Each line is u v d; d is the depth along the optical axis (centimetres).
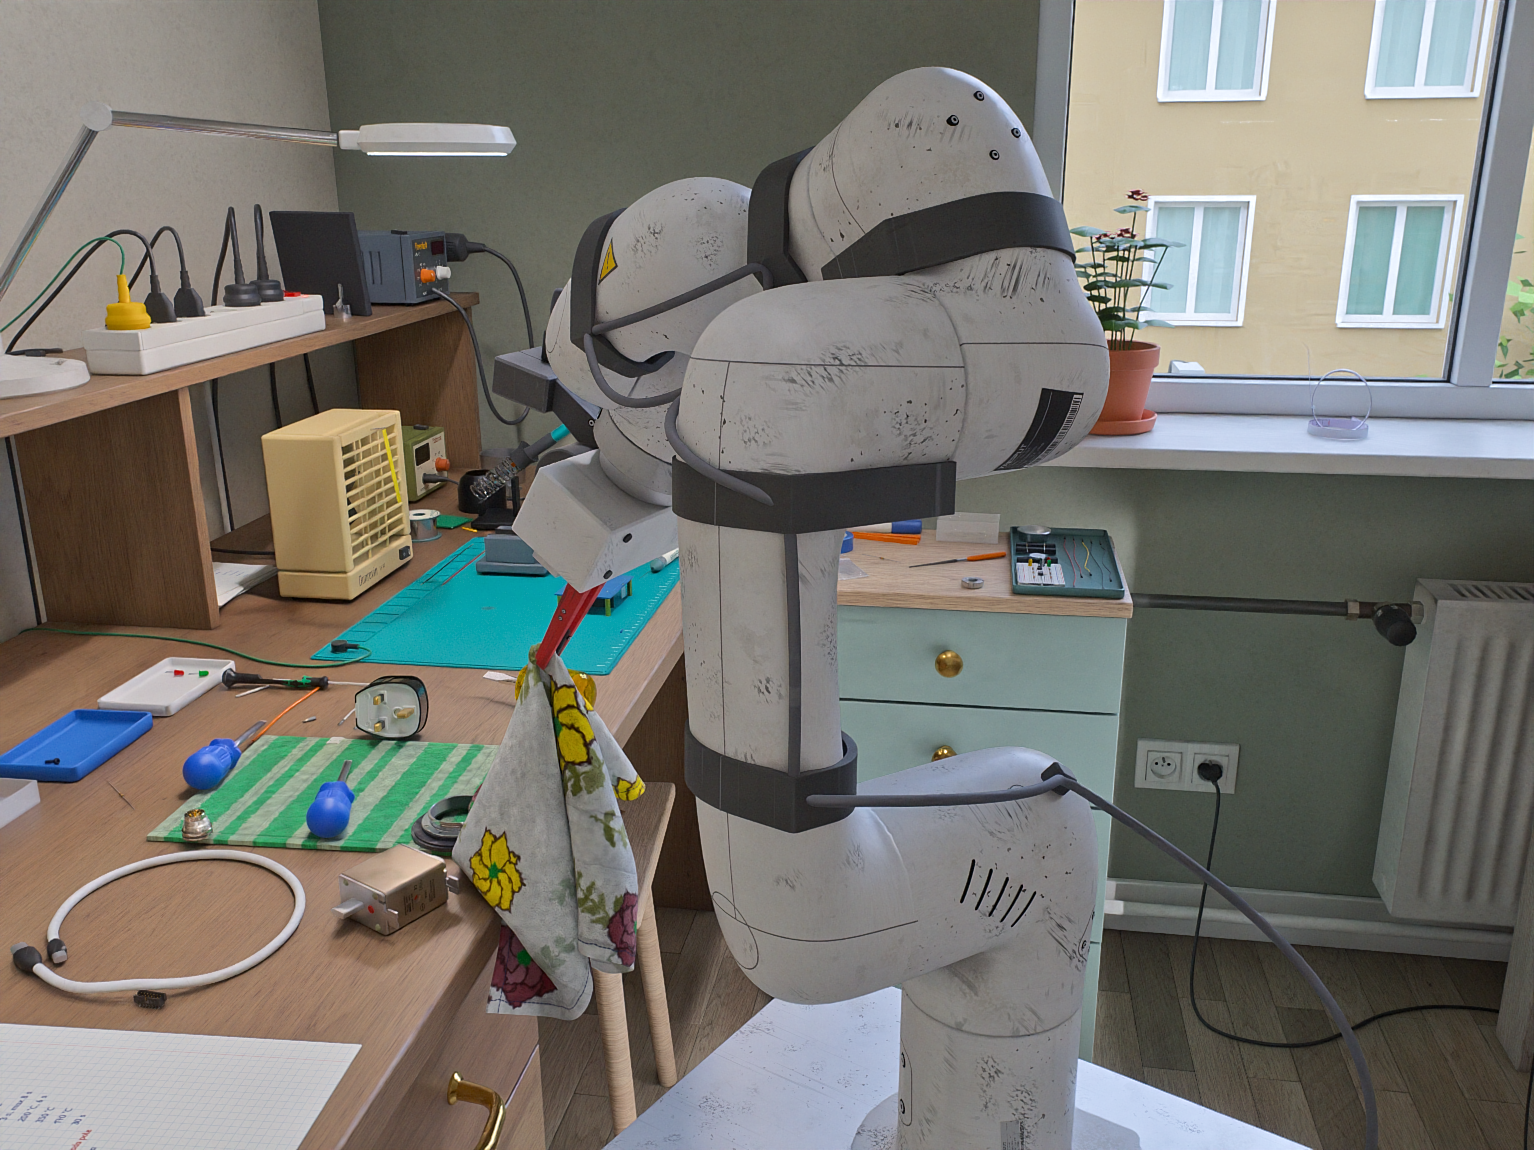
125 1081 70.4
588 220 201.2
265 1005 76.7
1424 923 212.6
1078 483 201.6
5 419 106.4
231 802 100.0
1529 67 187.1
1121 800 215.9
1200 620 205.0
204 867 91.7
